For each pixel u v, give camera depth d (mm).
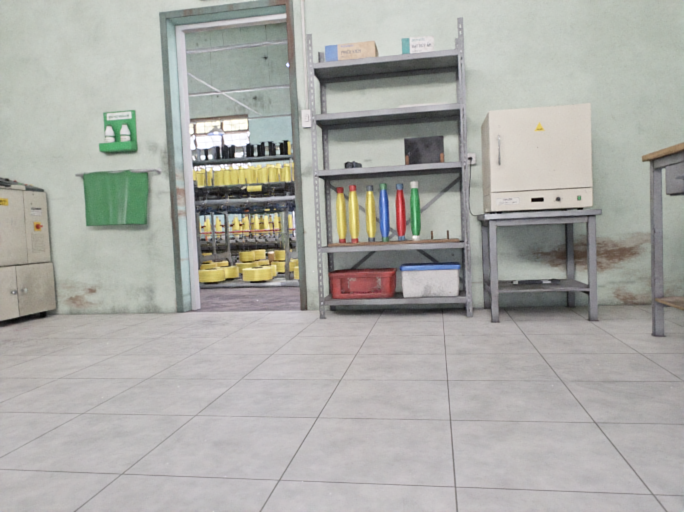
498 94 3474
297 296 4597
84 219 4027
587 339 2495
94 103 3958
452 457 1300
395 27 3560
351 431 1494
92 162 3989
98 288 4041
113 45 3906
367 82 3612
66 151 4020
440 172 3556
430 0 3512
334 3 3618
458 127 3522
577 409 1589
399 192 3457
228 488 1192
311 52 3298
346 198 3677
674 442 1330
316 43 3655
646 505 1047
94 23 3922
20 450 1462
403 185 3611
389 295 3359
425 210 3596
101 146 3875
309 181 3719
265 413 1673
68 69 3978
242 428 1554
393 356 2333
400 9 3547
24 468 1344
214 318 3598
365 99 3621
